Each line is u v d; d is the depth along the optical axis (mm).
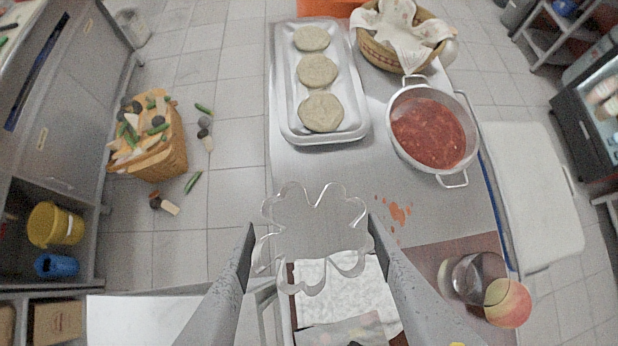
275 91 512
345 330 331
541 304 1106
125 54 1443
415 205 433
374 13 518
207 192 1314
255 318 360
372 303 341
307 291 159
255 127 1458
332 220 421
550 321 1067
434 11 1944
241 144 1417
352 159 461
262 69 1620
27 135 729
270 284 538
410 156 455
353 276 155
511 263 549
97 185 1156
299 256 399
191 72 1612
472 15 1971
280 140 471
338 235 412
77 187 1007
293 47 558
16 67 660
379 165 458
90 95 1112
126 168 1072
